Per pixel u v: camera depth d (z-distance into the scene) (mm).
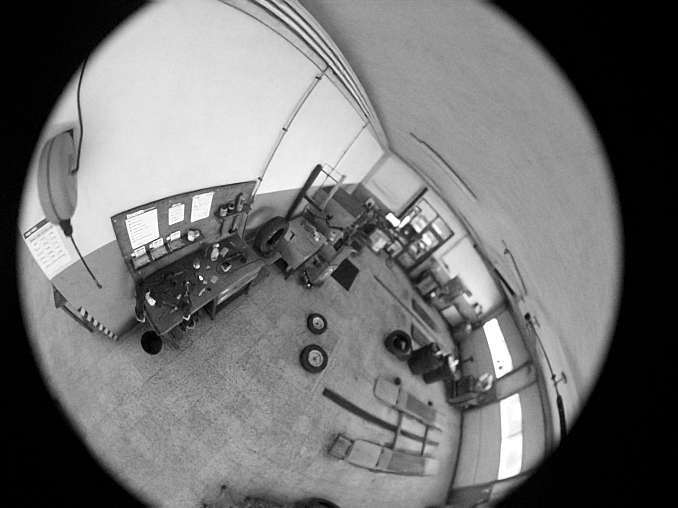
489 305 5473
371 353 3270
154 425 643
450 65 339
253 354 2106
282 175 2108
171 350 1442
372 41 514
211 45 315
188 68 356
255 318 2498
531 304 1563
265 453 1148
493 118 430
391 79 932
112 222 554
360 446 1653
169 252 1156
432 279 6094
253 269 2034
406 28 257
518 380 2051
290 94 1071
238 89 725
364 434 1883
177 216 1122
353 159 3717
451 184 2702
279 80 868
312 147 2085
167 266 1360
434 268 6377
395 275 6376
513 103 212
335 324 3306
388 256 7162
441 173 2715
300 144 1838
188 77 407
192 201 1173
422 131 1645
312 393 2126
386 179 5980
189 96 518
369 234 6769
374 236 6214
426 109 1038
